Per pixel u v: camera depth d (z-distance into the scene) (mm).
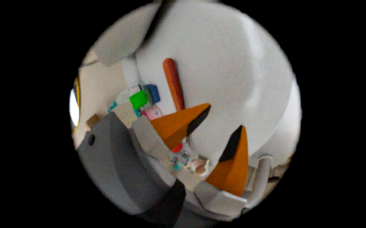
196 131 162
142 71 245
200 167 203
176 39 62
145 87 200
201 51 57
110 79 188
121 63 201
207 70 68
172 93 119
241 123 68
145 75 236
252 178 388
